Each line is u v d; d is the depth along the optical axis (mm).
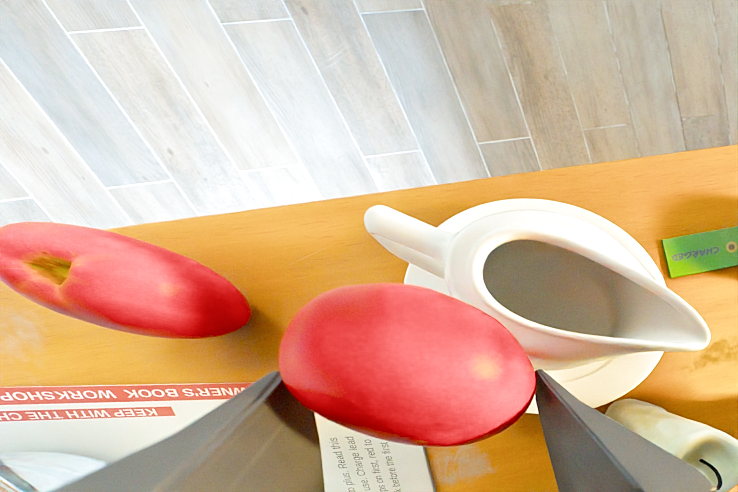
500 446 205
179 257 121
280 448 55
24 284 100
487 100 825
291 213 147
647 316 114
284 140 780
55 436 156
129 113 719
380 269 160
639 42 841
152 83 710
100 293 104
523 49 804
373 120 798
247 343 161
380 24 744
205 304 125
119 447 162
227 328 140
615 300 147
